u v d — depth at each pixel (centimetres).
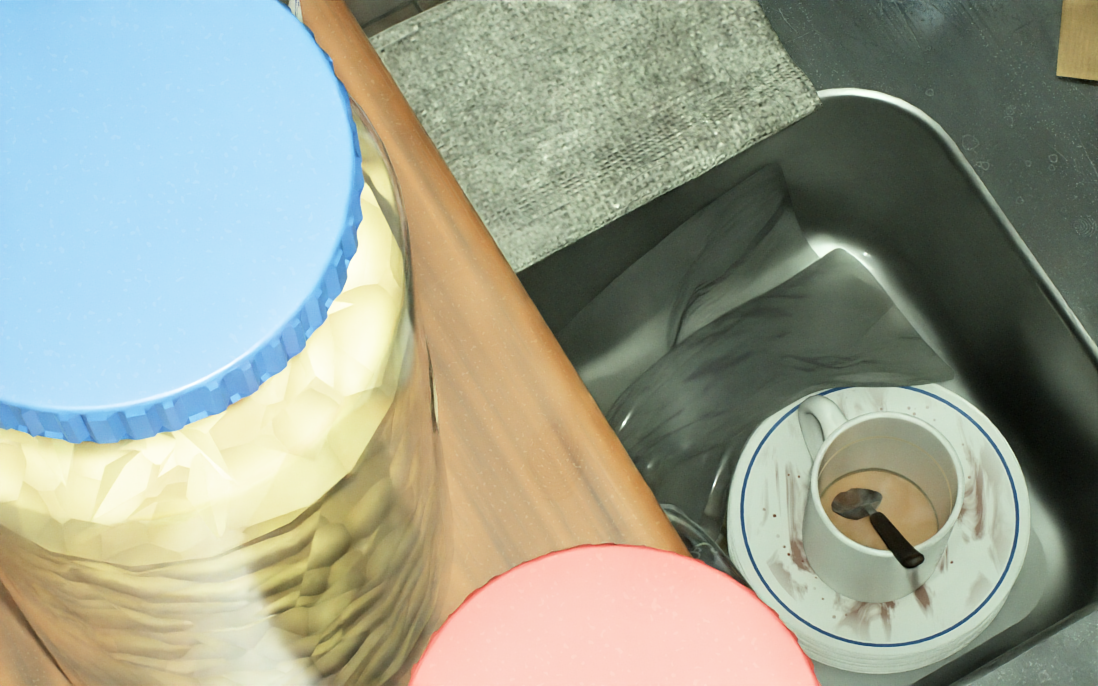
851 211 170.0
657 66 159.4
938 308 169.0
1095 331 153.9
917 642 158.2
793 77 157.8
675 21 160.3
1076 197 156.7
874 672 161.0
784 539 160.9
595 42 160.0
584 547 50.1
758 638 49.4
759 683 49.2
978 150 157.8
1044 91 159.0
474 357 67.8
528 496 66.5
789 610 159.0
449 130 158.2
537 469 66.8
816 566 158.9
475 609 49.7
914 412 163.3
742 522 160.8
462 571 65.9
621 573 49.9
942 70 159.6
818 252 171.8
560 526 66.3
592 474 66.7
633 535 66.2
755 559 160.1
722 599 49.7
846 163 165.3
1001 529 160.6
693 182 159.8
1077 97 158.9
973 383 168.2
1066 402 159.1
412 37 159.3
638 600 49.7
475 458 66.9
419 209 69.2
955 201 160.1
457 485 66.7
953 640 158.2
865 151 163.9
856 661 159.6
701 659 49.3
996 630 163.6
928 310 169.7
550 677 49.3
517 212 155.9
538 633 49.5
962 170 157.6
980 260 160.8
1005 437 167.1
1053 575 164.7
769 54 159.2
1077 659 147.5
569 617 49.6
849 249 171.7
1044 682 147.1
